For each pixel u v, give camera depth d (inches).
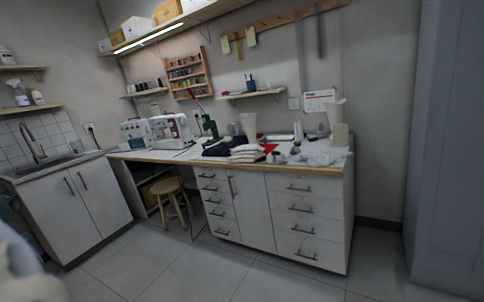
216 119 77.41
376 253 53.94
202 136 84.36
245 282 52.60
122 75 94.29
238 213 56.40
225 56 65.97
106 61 88.58
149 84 84.60
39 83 71.14
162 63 80.37
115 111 92.13
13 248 24.77
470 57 28.40
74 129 79.73
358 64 49.47
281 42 56.16
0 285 17.25
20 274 20.30
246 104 68.68
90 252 72.58
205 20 63.76
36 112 70.69
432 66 31.37
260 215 52.50
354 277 48.94
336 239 43.91
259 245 57.02
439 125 32.68
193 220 81.83
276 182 46.15
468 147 31.96
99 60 86.34
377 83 49.02
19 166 67.40
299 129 56.95
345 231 43.88
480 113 29.93
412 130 46.71
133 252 70.36
